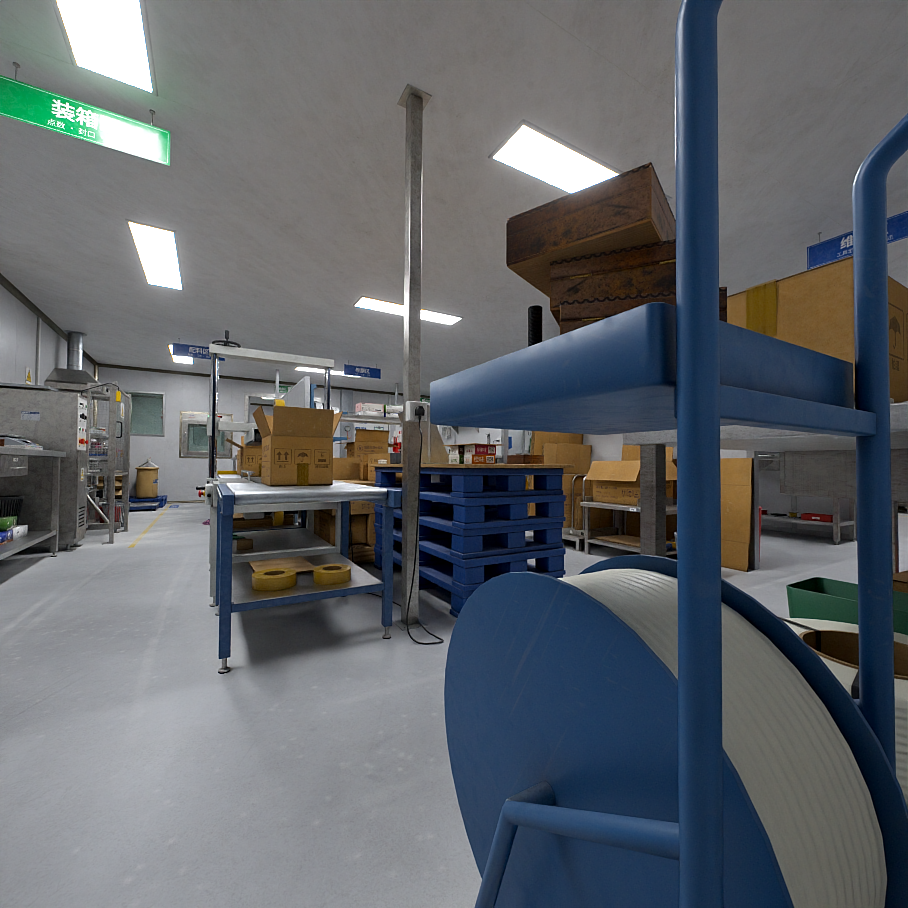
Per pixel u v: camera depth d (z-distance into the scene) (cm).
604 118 205.9
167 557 322.9
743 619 41.0
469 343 585.9
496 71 181.8
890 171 241.4
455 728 55.4
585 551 346.0
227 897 69.7
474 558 197.5
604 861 34.6
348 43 170.1
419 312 192.2
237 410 823.2
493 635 48.4
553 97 194.4
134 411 1040.8
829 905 27.9
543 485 223.5
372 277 381.9
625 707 33.1
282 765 100.4
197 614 200.9
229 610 145.5
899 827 32.6
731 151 226.9
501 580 47.3
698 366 23.4
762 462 315.2
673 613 39.3
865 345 37.5
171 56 176.0
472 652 52.2
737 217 286.7
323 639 173.1
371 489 169.6
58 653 158.8
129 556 325.6
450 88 190.1
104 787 93.2
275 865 75.4
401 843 79.9
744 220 290.1
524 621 43.8
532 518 215.7
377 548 291.8
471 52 173.5
